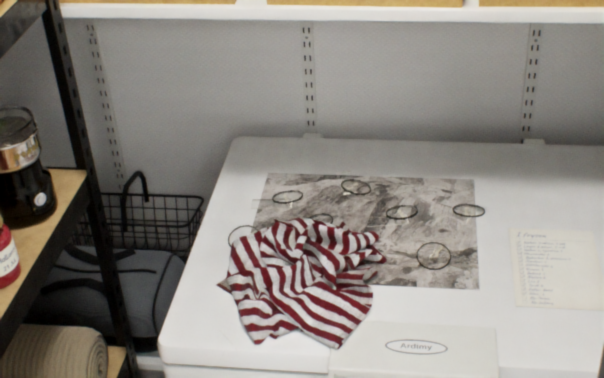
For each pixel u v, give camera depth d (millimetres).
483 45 1822
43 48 1955
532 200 1660
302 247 1500
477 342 1350
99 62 1942
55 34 1405
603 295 1432
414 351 1339
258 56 1900
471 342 1350
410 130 1958
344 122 1967
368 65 1880
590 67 1820
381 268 1513
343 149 1838
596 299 1425
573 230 1577
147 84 1974
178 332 1405
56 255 1405
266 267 1478
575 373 1307
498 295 1445
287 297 1418
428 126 1946
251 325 1379
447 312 1416
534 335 1365
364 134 1978
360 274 1447
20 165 1352
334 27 1840
